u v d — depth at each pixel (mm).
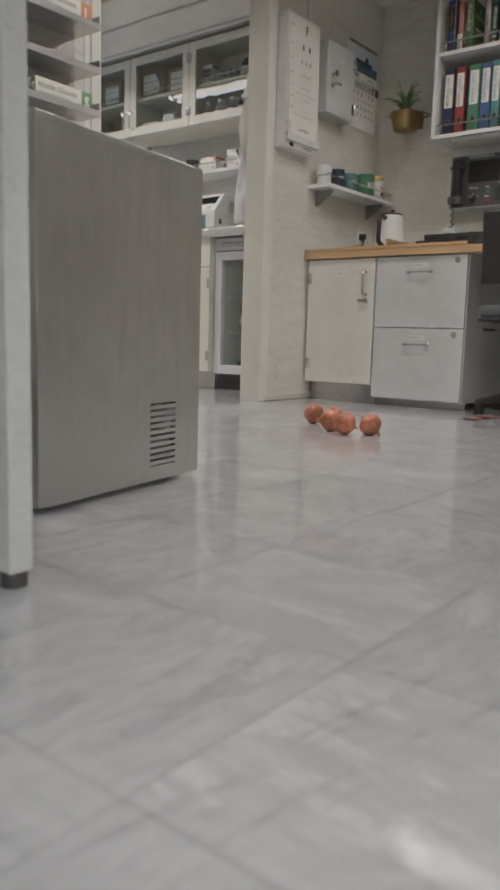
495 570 1095
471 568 1102
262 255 3670
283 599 951
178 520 1336
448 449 2296
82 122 2784
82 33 2657
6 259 900
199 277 1712
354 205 4266
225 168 4819
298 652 793
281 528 1301
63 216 1325
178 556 1121
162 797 539
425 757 600
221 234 4360
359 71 4147
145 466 1599
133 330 1523
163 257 1588
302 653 790
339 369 3905
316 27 3716
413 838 502
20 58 886
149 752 596
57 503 1376
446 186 4164
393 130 4119
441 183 4180
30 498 963
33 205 1270
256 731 632
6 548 951
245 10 4340
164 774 567
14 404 930
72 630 834
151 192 1533
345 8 3997
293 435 2521
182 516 1366
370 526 1331
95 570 1045
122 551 1139
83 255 1377
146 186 1518
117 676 726
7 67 875
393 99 4076
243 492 1589
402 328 3670
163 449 1650
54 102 2518
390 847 493
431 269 3552
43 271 1295
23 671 731
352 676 740
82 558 1098
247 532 1268
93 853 479
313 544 1206
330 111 3847
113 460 1505
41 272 1291
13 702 670
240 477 1754
